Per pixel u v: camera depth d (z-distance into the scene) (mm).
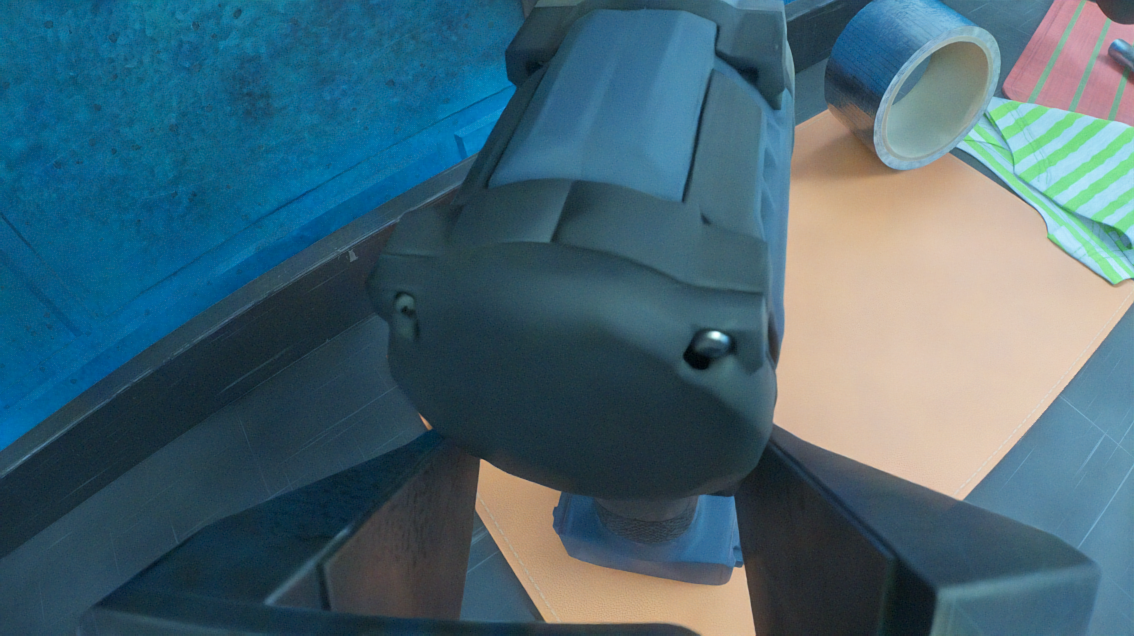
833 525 75
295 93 288
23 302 253
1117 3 363
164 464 299
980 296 297
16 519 263
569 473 108
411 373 93
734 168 92
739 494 120
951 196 342
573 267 74
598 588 238
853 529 69
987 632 53
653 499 109
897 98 411
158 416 291
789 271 322
